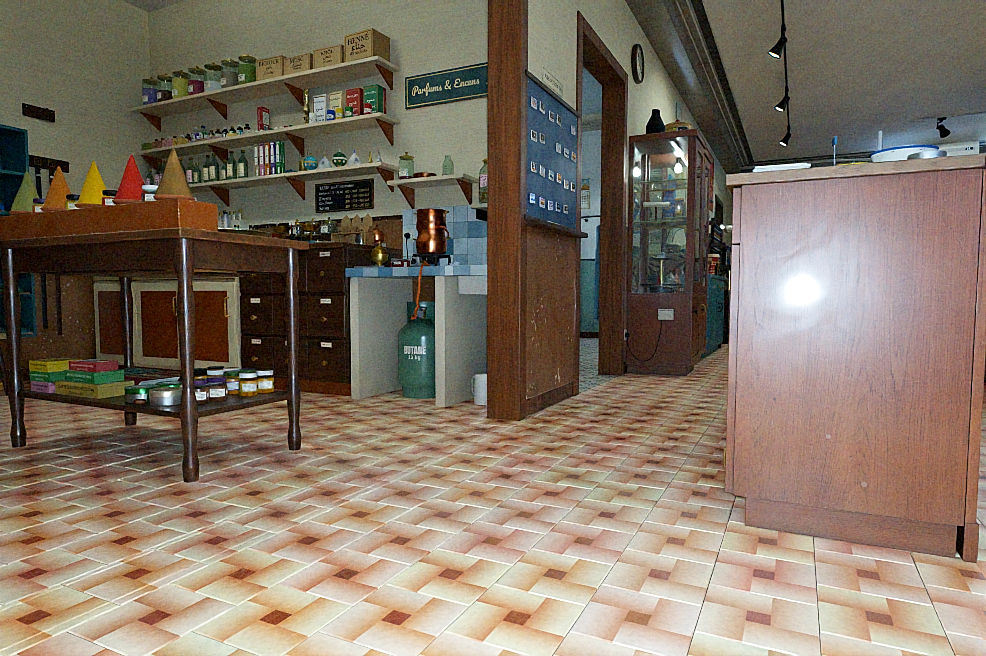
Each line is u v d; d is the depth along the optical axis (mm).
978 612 1160
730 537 1519
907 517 1424
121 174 4823
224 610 1163
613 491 1875
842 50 5721
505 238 2899
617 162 4510
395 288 3818
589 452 2343
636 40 4755
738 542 1488
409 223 3962
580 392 3800
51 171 4320
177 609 1166
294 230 4247
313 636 1075
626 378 4452
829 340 1474
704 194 5369
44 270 2266
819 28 5253
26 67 4212
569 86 3434
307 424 2842
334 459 2236
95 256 2124
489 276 2948
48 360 2397
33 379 2392
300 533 1539
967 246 1345
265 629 1097
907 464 1418
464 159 3771
